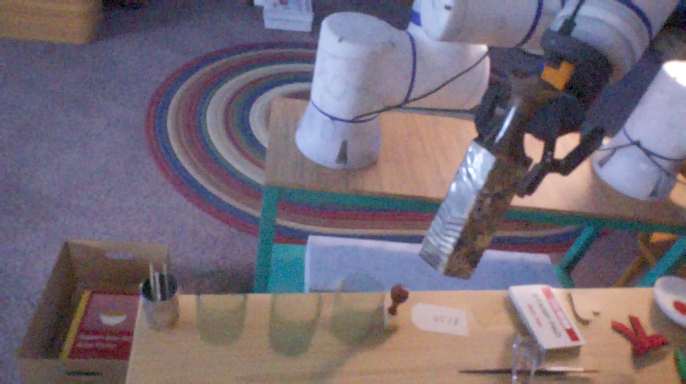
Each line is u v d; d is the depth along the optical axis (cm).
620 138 126.9
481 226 52.4
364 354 73.2
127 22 284.6
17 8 241.8
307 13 306.7
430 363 74.0
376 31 102.6
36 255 164.6
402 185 113.6
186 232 182.4
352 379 70.1
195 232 183.1
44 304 134.9
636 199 125.5
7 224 171.4
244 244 183.0
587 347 81.1
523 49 74.8
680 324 86.1
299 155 115.0
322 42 101.4
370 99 105.6
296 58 287.3
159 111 230.0
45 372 124.5
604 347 81.7
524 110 48.6
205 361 68.3
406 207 114.7
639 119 120.8
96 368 125.0
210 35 290.3
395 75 102.7
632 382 77.7
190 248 177.5
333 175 112.0
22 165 192.1
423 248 56.1
